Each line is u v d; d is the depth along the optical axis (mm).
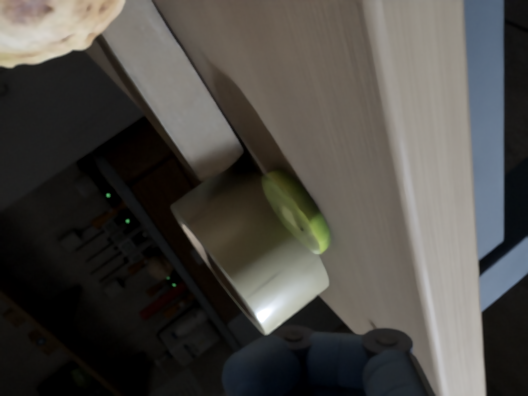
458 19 162
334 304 402
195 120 321
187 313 3382
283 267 340
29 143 2041
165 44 309
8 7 156
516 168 364
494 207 307
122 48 303
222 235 334
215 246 332
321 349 153
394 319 299
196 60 307
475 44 228
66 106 2043
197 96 319
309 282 354
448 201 210
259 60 229
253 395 144
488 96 251
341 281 343
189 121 320
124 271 3190
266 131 281
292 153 268
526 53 1427
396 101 167
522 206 348
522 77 1489
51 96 1995
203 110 321
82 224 2881
